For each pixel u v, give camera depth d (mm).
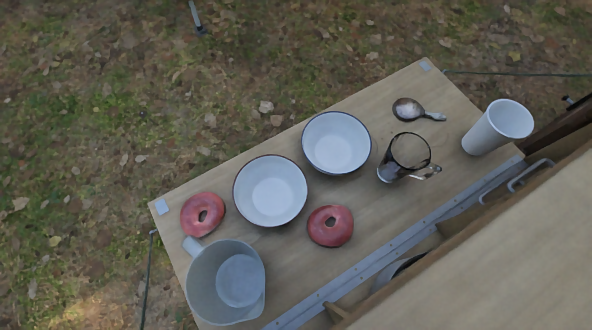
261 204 624
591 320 193
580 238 215
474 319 193
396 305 196
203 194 608
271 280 566
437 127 707
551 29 1805
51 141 1469
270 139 691
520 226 218
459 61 1696
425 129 704
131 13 1838
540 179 264
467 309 196
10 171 1403
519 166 666
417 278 203
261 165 633
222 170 658
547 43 1759
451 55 1718
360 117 717
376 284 538
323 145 682
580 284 202
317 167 598
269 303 549
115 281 1208
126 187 1372
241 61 1687
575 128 723
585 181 233
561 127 751
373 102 735
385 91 749
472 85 1627
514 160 672
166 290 1196
